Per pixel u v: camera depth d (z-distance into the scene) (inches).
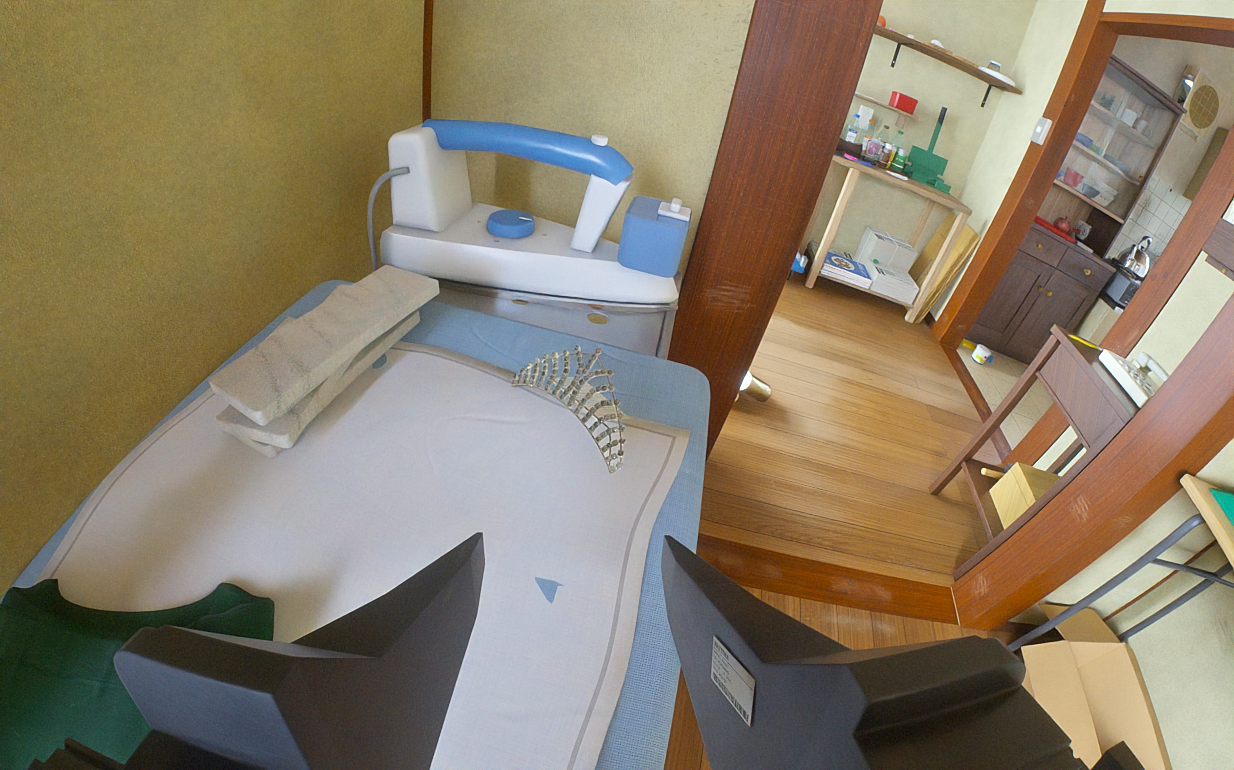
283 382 8.37
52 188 6.23
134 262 9.10
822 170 18.07
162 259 9.98
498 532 8.63
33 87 4.92
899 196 87.98
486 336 13.09
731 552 43.52
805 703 2.06
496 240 15.47
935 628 38.23
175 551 6.86
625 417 11.36
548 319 15.30
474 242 15.17
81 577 5.84
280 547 7.50
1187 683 20.41
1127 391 27.57
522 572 8.11
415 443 9.84
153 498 7.51
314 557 7.53
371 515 8.39
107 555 6.35
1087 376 30.73
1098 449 27.75
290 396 8.38
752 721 2.57
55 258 6.83
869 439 58.61
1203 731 16.78
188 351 11.78
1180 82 45.68
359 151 17.16
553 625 7.45
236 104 10.55
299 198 14.80
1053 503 31.09
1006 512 40.35
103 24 5.75
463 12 17.22
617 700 6.64
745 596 3.37
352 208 18.09
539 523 8.91
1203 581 21.35
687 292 23.74
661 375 12.86
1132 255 62.98
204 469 8.32
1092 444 28.86
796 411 60.75
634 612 7.77
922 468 55.70
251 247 13.30
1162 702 22.16
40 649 4.21
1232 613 18.43
